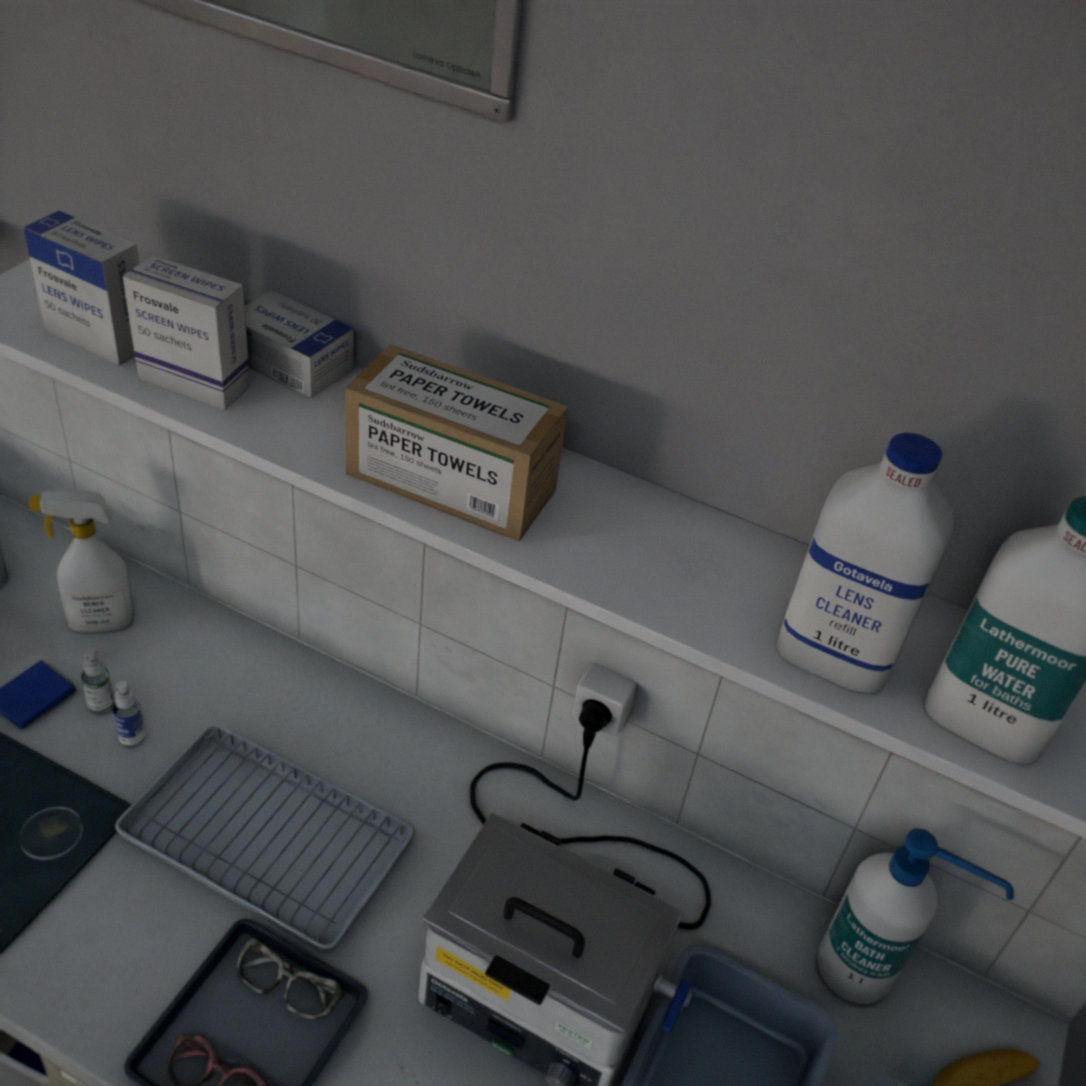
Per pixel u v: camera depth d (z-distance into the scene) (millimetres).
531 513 1201
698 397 1197
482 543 1189
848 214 1020
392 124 1185
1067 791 1033
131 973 1369
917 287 1028
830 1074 1363
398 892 1473
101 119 1368
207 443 1280
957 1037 1411
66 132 1406
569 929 1207
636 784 1576
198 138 1315
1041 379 1023
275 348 1323
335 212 1282
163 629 1748
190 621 1764
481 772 1608
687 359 1177
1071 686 977
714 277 1113
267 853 1491
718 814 1532
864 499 983
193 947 1398
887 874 1319
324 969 1376
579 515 1235
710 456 1231
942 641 1151
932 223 992
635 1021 1253
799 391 1139
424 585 1550
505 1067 1331
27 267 1472
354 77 1175
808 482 1193
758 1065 1358
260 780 1568
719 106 1020
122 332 1328
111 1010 1337
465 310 1274
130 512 1776
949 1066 1355
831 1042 1315
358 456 1223
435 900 1257
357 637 1685
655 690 1455
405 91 1157
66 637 1719
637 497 1265
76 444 1741
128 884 1448
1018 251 973
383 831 1501
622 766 1569
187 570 1793
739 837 1538
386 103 1175
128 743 1581
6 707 1604
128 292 1254
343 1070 1312
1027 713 1009
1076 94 892
